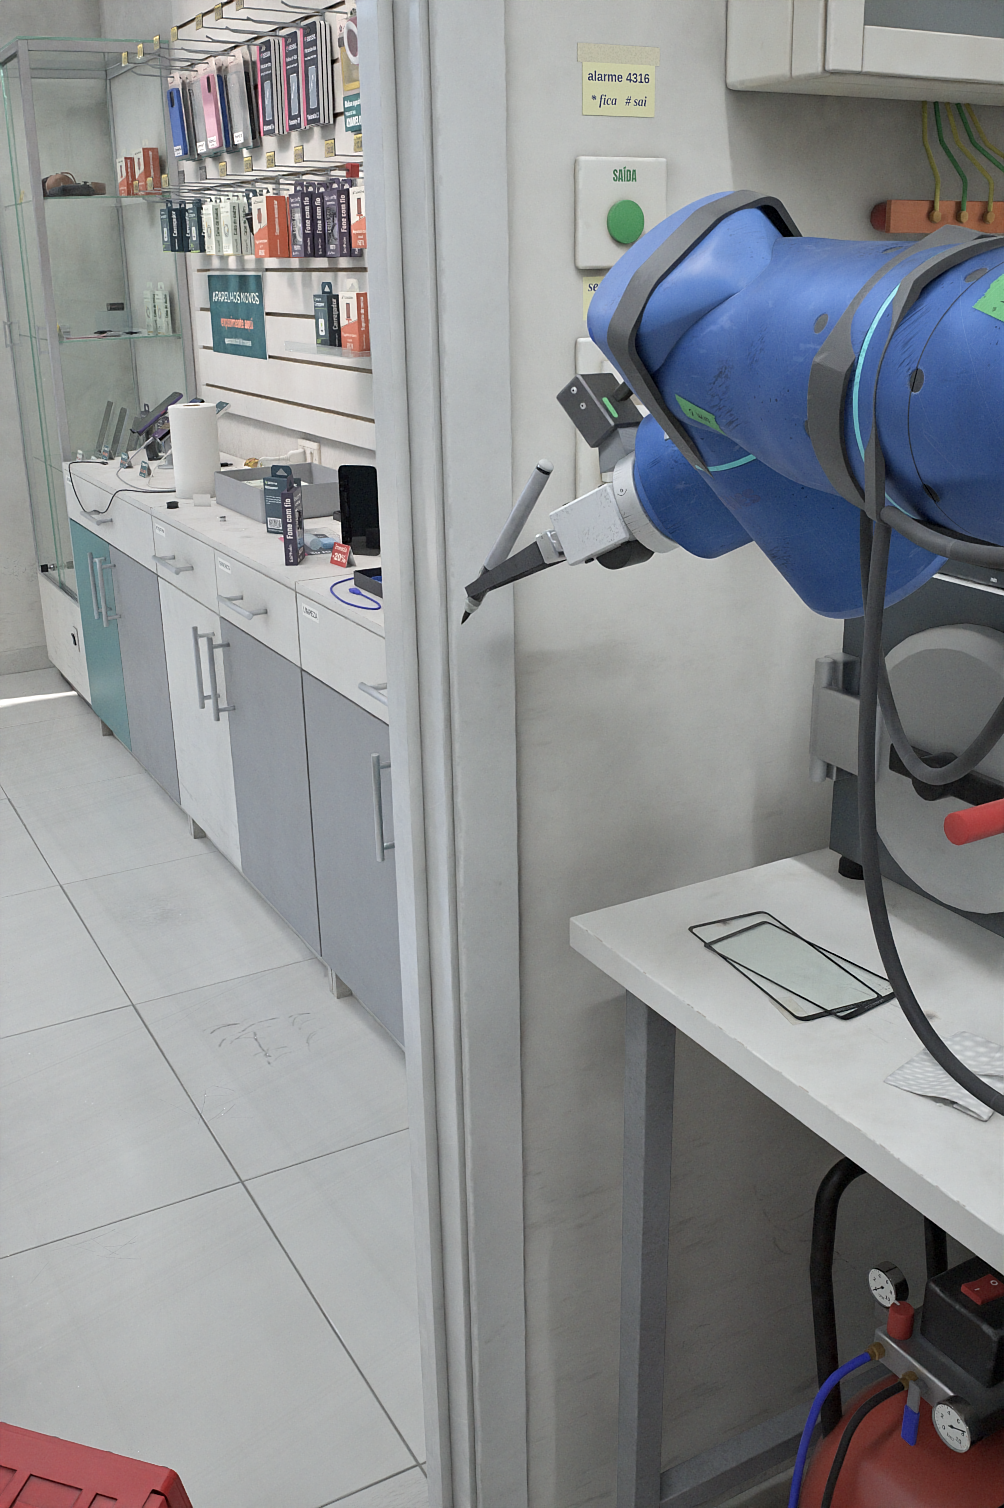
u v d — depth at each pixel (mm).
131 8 3890
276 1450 1596
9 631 4597
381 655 2049
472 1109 1158
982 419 436
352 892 2343
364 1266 1893
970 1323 1122
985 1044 862
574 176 968
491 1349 1252
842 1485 1200
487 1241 1210
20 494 4486
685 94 991
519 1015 1152
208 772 3004
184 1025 2499
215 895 3005
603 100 961
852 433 509
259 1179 2077
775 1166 1384
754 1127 1351
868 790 513
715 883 1145
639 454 832
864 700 513
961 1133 815
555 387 1010
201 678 2790
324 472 3073
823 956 1024
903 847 1049
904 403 473
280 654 2461
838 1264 1483
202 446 3085
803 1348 1498
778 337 549
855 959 1018
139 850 3241
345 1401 1665
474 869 1087
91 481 3488
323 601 2216
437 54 886
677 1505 1307
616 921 1085
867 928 1064
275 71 2960
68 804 3520
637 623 1107
